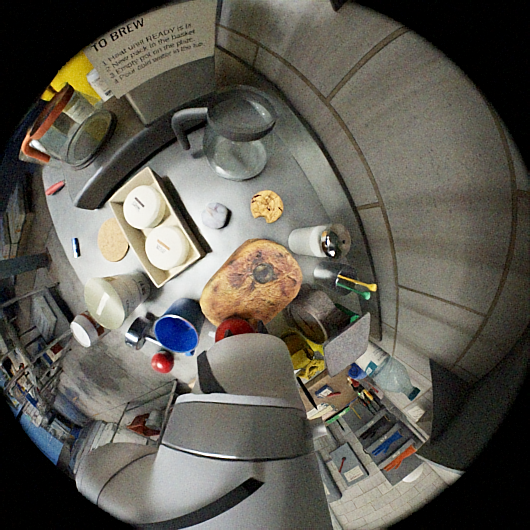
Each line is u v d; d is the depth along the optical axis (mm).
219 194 235
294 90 120
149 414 1040
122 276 170
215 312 188
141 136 119
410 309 214
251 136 126
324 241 171
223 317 193
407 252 171
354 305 391
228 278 180
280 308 206
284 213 273
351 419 778
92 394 945
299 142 201
